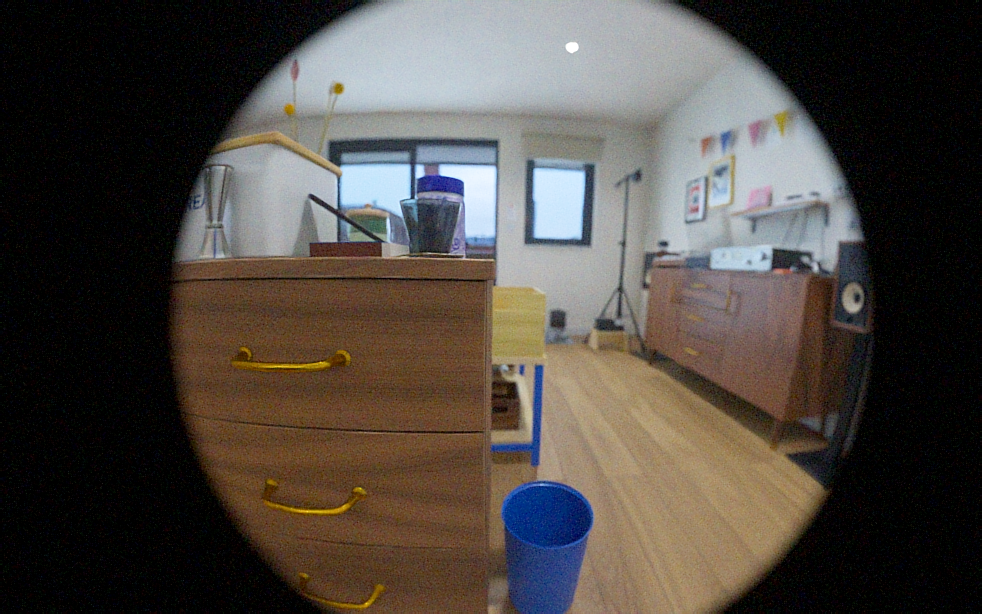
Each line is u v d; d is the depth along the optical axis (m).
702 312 1.787
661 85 2.396
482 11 1.655
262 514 0.373
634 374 2.303
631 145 3.293
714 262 1.687
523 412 1.417
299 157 0.394
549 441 1.378
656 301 2.345
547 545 0.751
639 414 1.655
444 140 3.185
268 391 0.344
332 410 0.354
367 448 0.365
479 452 0.377
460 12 1.656
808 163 1.425
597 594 0.672
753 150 1.848
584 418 1.602
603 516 0.937
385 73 2.311
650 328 2.434
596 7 1.576
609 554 0.792
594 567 0.752
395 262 0.319
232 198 0.345
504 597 0.665
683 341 1.981
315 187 0.443
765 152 1.745
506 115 3.145
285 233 0.380
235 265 0.305
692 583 0.677
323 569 0.396
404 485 0.378
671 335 2.128
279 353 0.337
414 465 0.374
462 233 0.530
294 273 0.312
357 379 0.350
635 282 3.567
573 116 3.116
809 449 1.233
